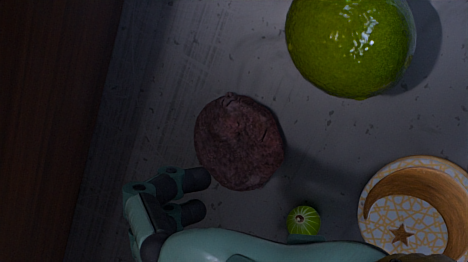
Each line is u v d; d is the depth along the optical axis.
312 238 0.185
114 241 0.405
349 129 0.310
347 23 0.231
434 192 0.298
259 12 0.296
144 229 0.199
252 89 0.318
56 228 0.394
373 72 0.242
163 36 0.320
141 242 0.198
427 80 0.285
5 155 0.298
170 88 0.334
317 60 0.244
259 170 0.328
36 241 0.378
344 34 0.233
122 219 0.393
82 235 0.413
